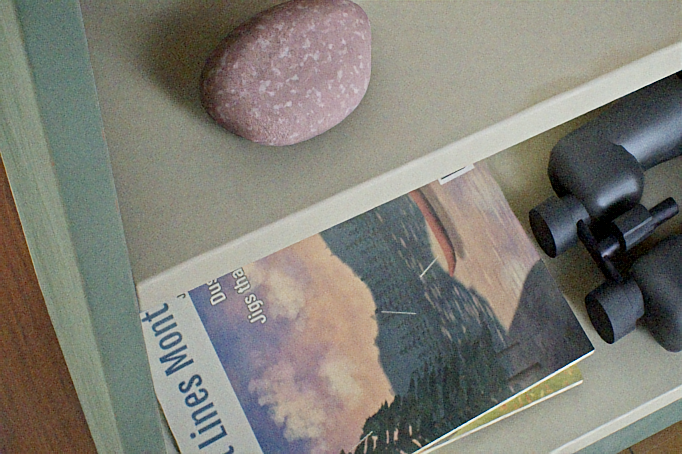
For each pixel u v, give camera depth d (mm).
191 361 985
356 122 623
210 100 597
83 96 476
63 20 445
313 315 1003
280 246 613
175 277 592
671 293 984
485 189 1052
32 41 446
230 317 1001
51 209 585
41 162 545
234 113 593
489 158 1082
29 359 1100
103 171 511
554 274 1039
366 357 989
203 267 597
